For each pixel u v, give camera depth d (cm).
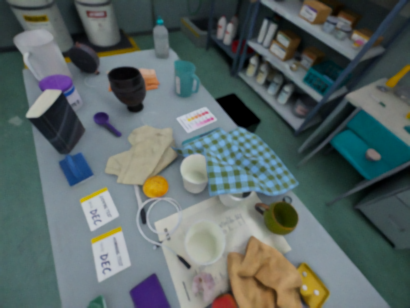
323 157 194.2
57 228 49.7
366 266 139.0
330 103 204.6
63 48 206.2
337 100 193.2
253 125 154.6
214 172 54.2
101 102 77.3
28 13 172.7
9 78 195.5
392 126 120.5
